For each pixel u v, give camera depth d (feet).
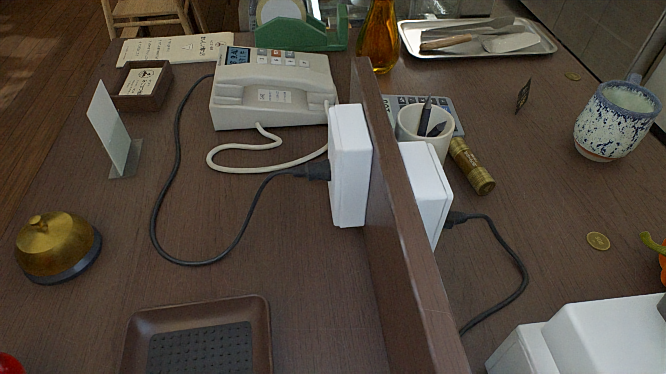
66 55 8.124
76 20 9.207
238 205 1.658
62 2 9.884
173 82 2.272
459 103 2.167
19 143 6.269
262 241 1.537
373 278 1.392
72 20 9.206
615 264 1.484
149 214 1.620
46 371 1.200
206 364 1.204
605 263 1.487
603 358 0.803
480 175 1.677
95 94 1.590
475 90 2.254
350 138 1.242
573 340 0.863
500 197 1.706
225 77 1.819
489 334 1.298
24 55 8.116
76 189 1.707
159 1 5.945
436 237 1.233
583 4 7.260
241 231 1.497
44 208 1.633
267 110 1.908
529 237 1.565
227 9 9.657
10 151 6.140
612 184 1.767
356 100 1.491
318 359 1.239
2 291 1.377
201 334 1.267
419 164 1.167
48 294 1.373
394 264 1.043
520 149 1.918
